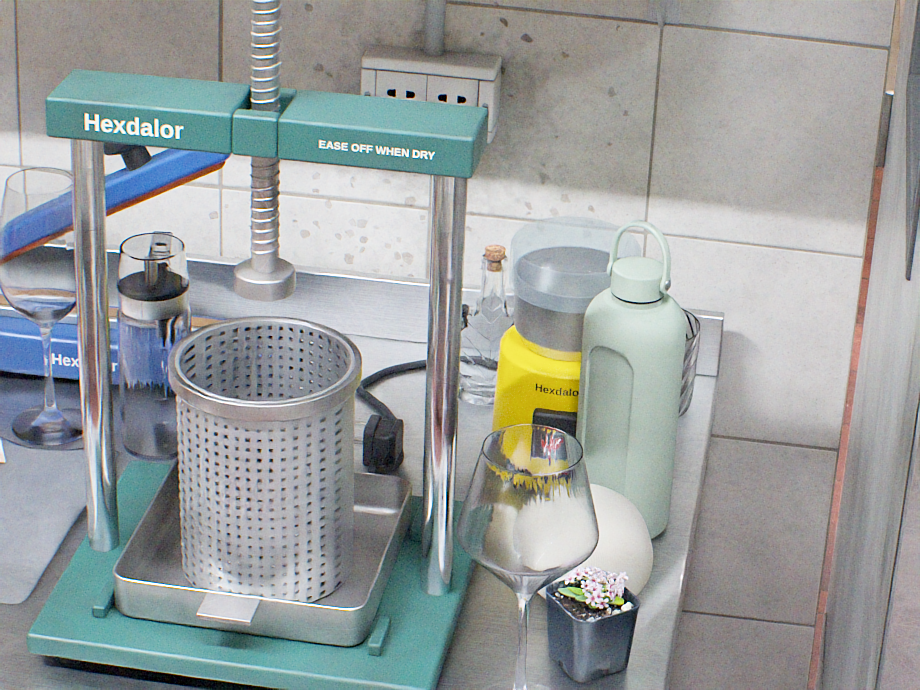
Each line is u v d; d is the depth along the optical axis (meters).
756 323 2.077
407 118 1.487
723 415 2.125
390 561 1.661
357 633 1.583
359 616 1.577
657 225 2.039
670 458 1.783
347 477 1.618
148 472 1.775
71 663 1.588
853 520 1.775
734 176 2.010
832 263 2.042
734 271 2.054
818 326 2.073
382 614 1.630
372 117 1.484
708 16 1.942
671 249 2.049
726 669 2.260
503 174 2.028
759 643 2.242
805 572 2.198
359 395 1.979
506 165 2.024
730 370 2.102
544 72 1.979
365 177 2.041
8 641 1.604
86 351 1.586
